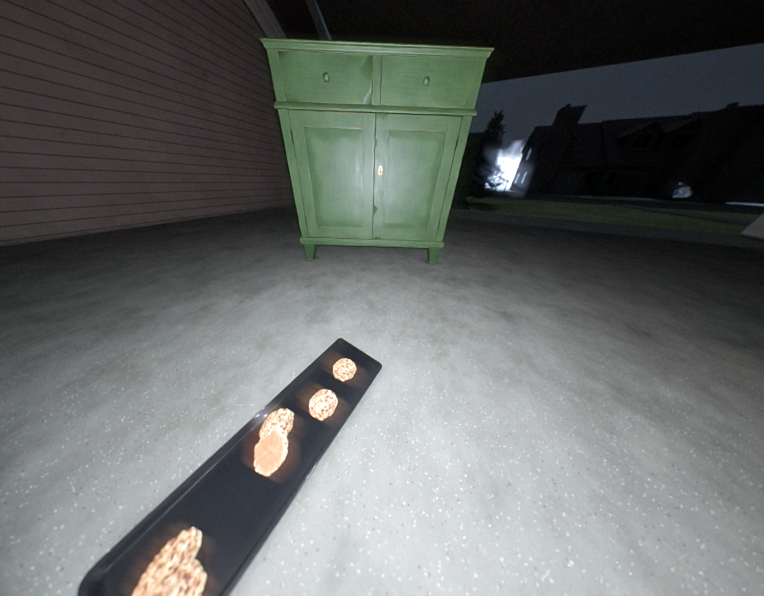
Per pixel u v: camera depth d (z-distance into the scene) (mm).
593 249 1723
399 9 2997
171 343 628
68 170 1521
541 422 453
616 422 458
